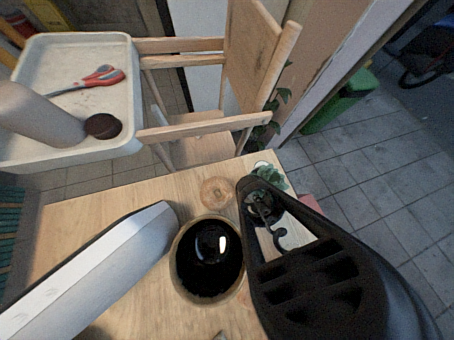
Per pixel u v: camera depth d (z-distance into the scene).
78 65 0.284
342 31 0.368
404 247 0.955
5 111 0.143
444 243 0.994
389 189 1.131
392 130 1.420
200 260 0.190
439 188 1.185
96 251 0.091
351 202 1.051
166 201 0.236
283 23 0.539
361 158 1.233
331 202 1.035
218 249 0.203
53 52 0.292
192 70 0.567
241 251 0.155
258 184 0.076
